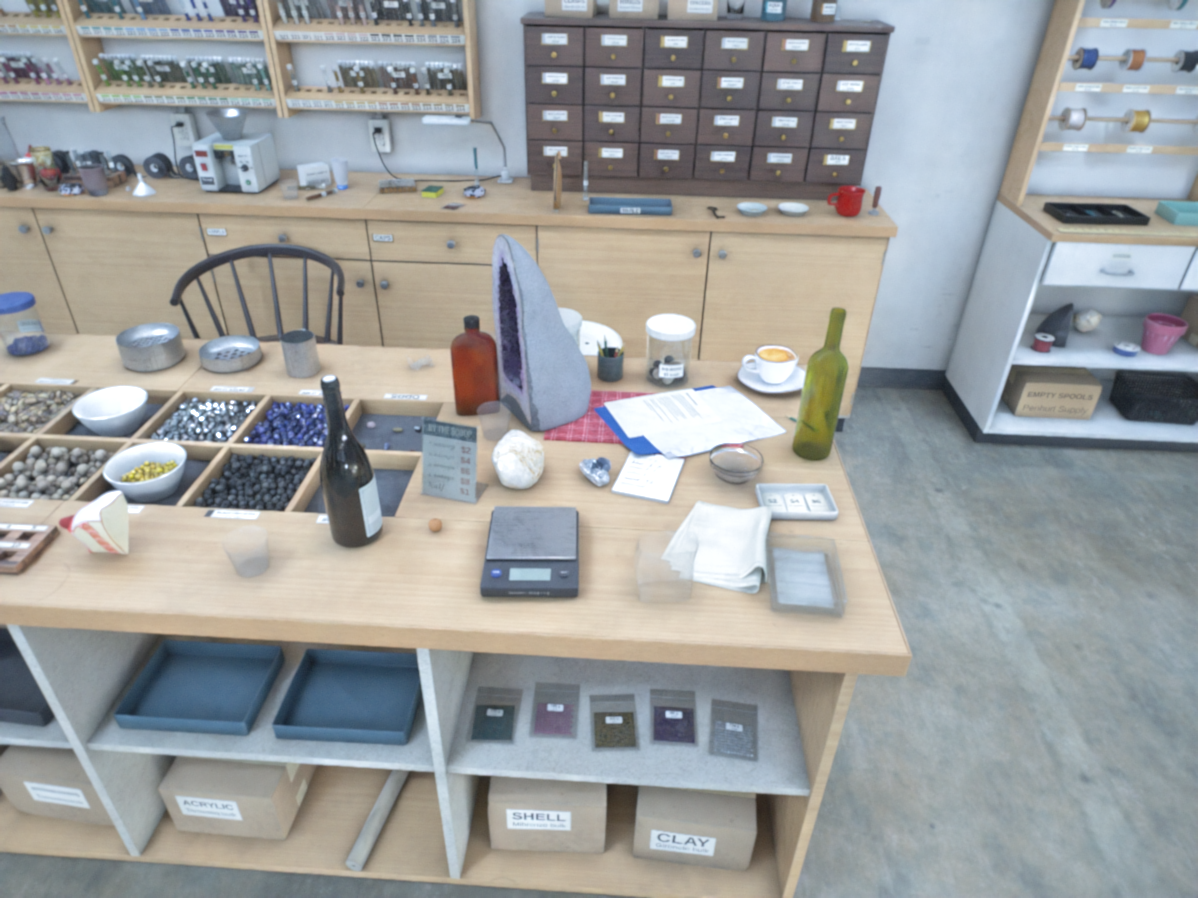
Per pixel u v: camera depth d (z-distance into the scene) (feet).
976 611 8.125
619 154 9.738
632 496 4.721
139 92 9.948
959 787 6.448
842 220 9.301
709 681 5.322
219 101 9.967
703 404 5.617
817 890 5.739
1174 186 10.216
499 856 5.509
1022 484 10.013
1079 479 10.124
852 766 6.595
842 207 9.336
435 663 4.334
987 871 5.874
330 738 4.859
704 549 4.293
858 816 6.224
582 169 9.919
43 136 10.805
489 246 9.615
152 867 5.804
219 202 9.516
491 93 10.159
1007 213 10.141
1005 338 10.038
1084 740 6.843
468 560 4.232
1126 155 10.050
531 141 9.720
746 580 4.070
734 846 5.297
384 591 4.026
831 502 4.645
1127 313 11.186
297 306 10.199
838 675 4.189
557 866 5.457
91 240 9.880
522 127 10.362
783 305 9.788
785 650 3.753
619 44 9.079
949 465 10.345
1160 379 11.702
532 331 4.934
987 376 10.491
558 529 4.289
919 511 9.513
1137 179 10.198
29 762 5.514
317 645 5.534
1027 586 8.448
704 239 9.400
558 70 9.268
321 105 9.924
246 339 6.224
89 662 4.847
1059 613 8.119
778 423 5.455
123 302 10.320
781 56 9.046
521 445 4.641
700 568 4.167
